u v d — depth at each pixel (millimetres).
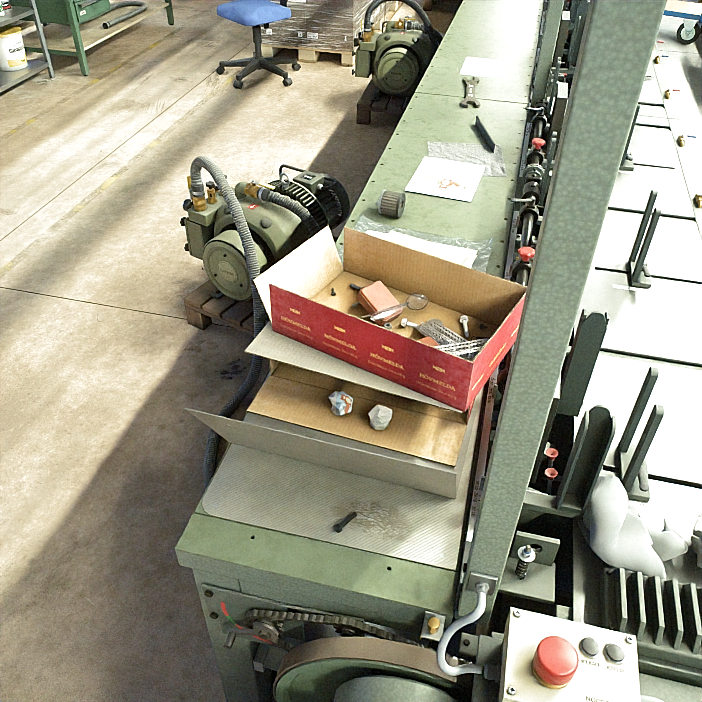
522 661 840
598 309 1539
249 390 2554
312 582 1008
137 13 5953
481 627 1116
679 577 1020
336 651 985
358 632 1033
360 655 965
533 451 713
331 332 1187
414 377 1136
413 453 1190
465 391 1090
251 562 1028
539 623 878
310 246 1346
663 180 2049
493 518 799
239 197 2653
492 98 2561
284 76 5175
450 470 1168
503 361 1703
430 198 1937
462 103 2484
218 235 2585
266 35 5601
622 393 1327
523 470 735
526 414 682
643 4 435
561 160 512
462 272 1271
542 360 635
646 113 2469
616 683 821
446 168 2084
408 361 1123
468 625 1373
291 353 1228
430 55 4469
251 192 2598
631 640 858
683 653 901
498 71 2800
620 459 1181
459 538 1065
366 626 1024
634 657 846
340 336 1180
